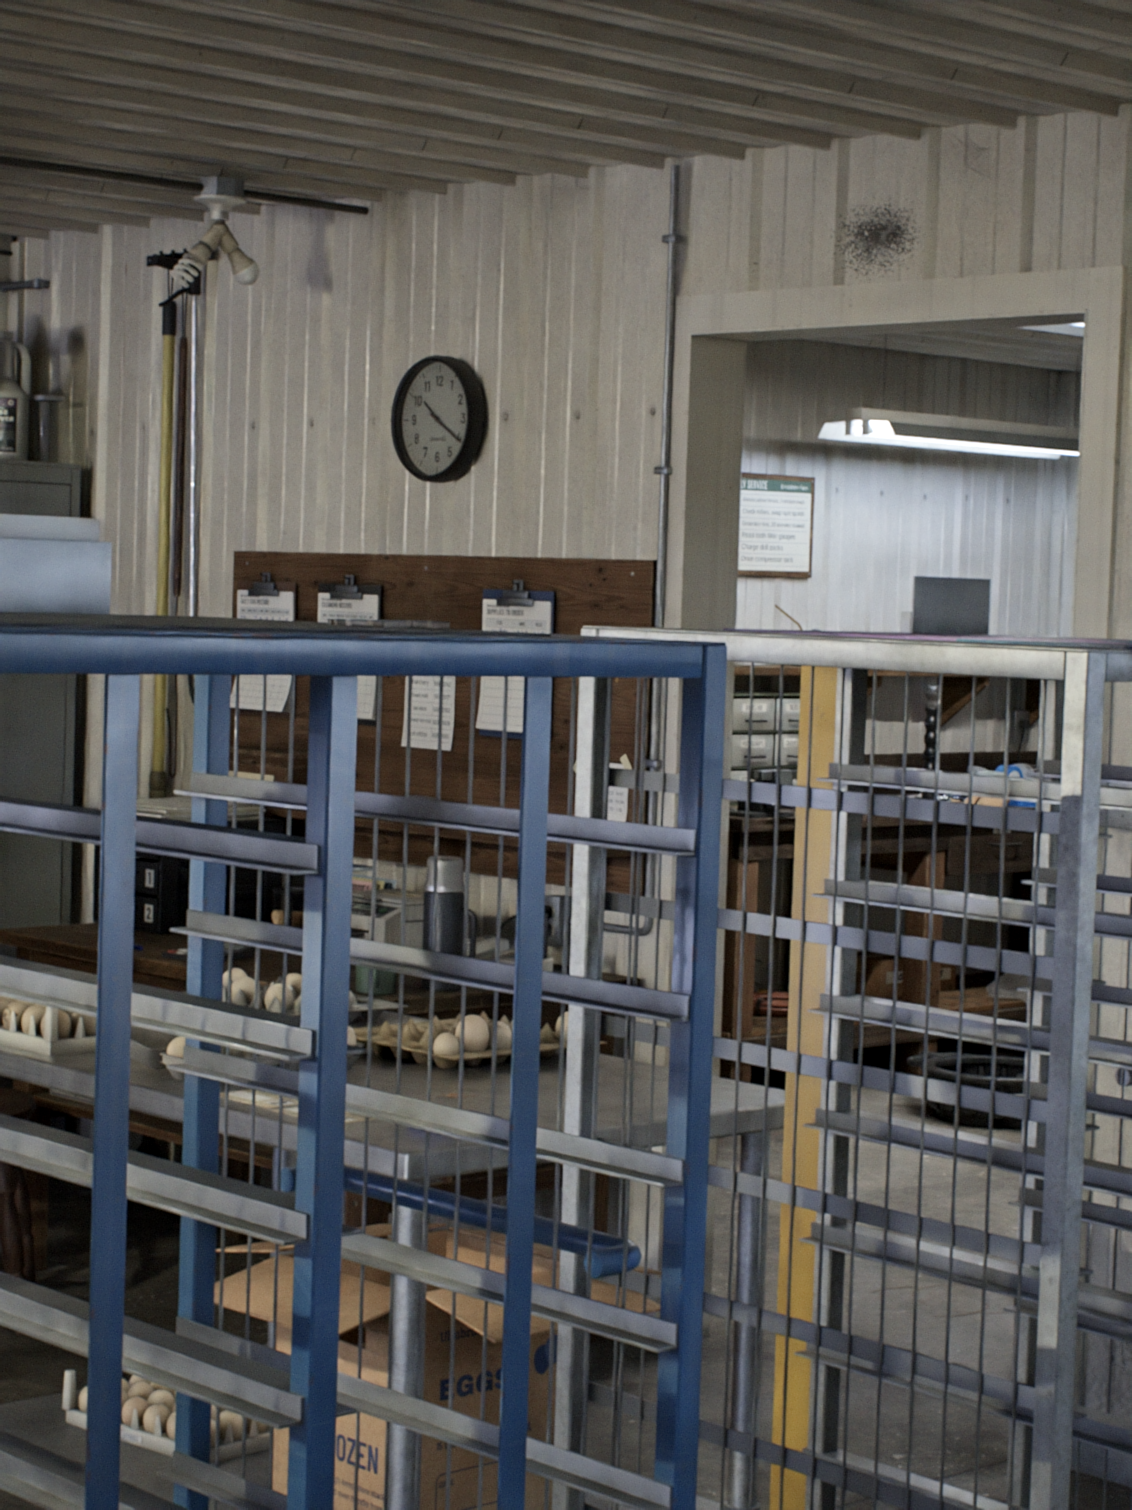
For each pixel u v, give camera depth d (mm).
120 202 7107
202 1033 2085
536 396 6430
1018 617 10908
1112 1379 5342
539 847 2131
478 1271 2425
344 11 4651
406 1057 4354
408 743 2486
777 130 5668
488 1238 2422
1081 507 5337
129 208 7133
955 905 3083
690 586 6095
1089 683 2504
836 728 3213
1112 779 3363
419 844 6682
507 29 4755
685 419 6065
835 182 5763
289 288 7059
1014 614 10891
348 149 6122
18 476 7487
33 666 1833
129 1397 4531
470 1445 2414
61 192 6980
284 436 7079
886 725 10451
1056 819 2561
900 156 5662
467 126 5743
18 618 2095
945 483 10576
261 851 2045
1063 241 5387
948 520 10605
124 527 7576
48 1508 2220
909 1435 2695
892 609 10433
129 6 4663
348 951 2017
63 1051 4302
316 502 6966
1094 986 3396
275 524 7114
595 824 2316
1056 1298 2535
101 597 2634
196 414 7267
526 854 2123
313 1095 2012
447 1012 5853
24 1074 4276
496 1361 4047
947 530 10605
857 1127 2740
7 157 6161
